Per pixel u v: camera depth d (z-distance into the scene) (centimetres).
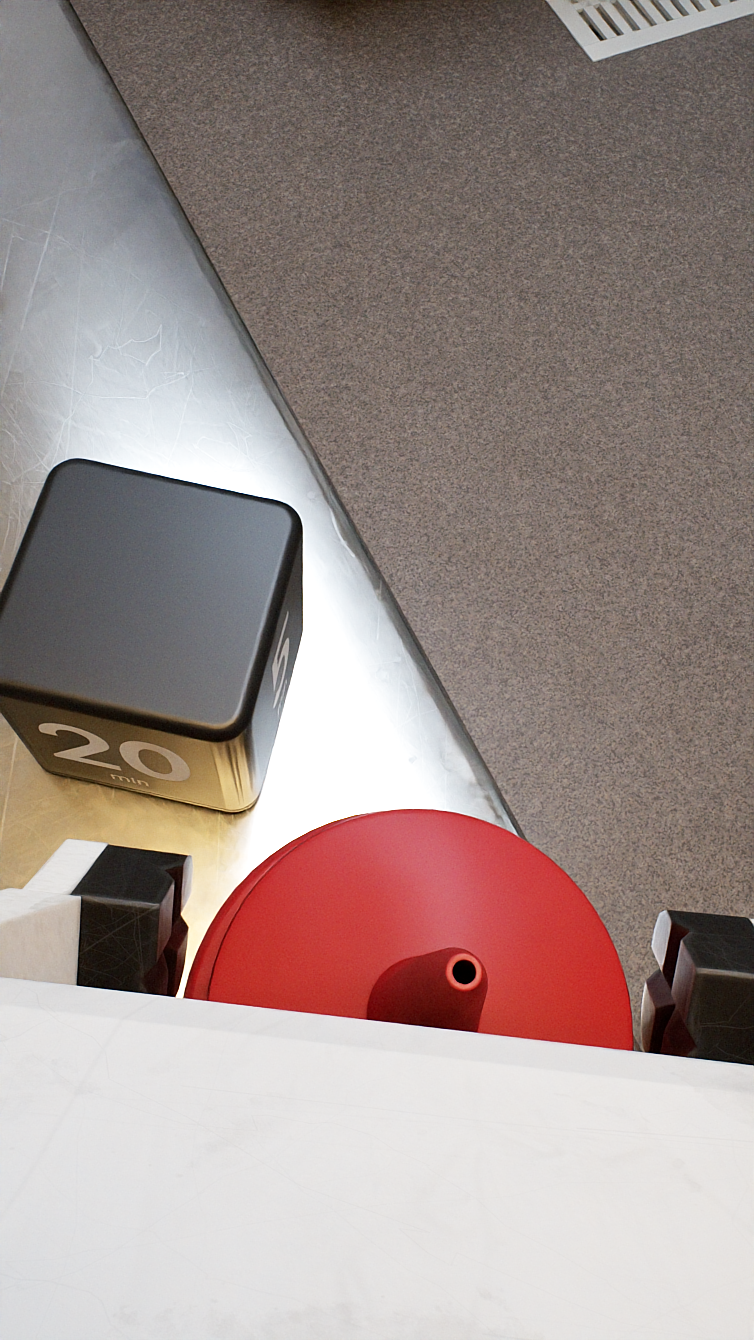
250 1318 5.2
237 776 27.1
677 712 126.5
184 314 36.9
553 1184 6.3
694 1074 7.6
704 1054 11.3
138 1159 6.1
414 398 141.4
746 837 121.1
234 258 148.5
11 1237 5.5
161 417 35.2
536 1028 11.6
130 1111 6.5
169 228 38.3
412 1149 6.4
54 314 36.5
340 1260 5.6
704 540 135.9
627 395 143.9
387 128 160.0
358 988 11.6
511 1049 7.7
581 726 125.0
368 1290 5.4
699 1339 5.3
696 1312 5.5
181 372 36.0
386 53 166.2
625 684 127.5
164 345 36.3
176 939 12.7
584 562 133.5
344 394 140.9
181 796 29.5
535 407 142.1
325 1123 6.6
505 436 140.0
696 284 152.2
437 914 12.0
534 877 12.3
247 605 25.6
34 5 42.2
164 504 26.5
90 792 30.2
